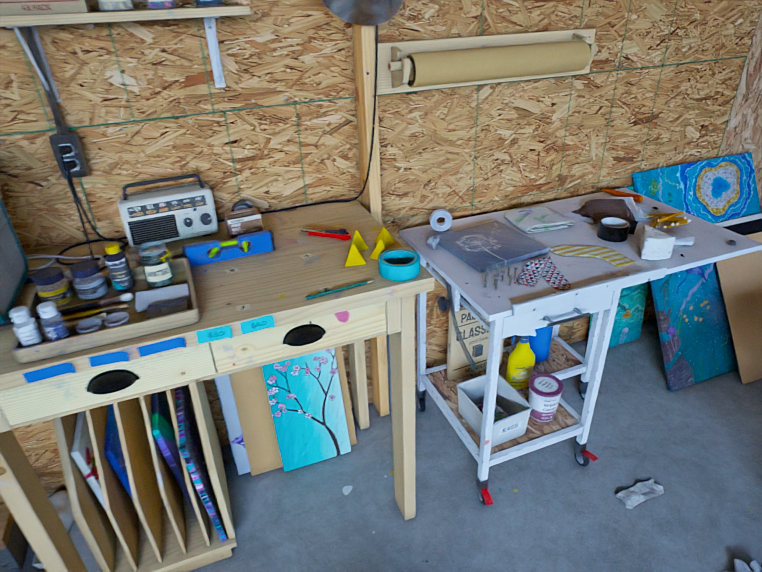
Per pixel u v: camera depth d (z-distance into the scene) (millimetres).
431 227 1781
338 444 1923
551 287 1406
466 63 1509
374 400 2146
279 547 1624
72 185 1286
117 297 1163
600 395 2092
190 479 1450
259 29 1389
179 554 1538
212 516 1505
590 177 2046
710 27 1924
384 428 2051
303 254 1358
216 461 1538
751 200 2295
